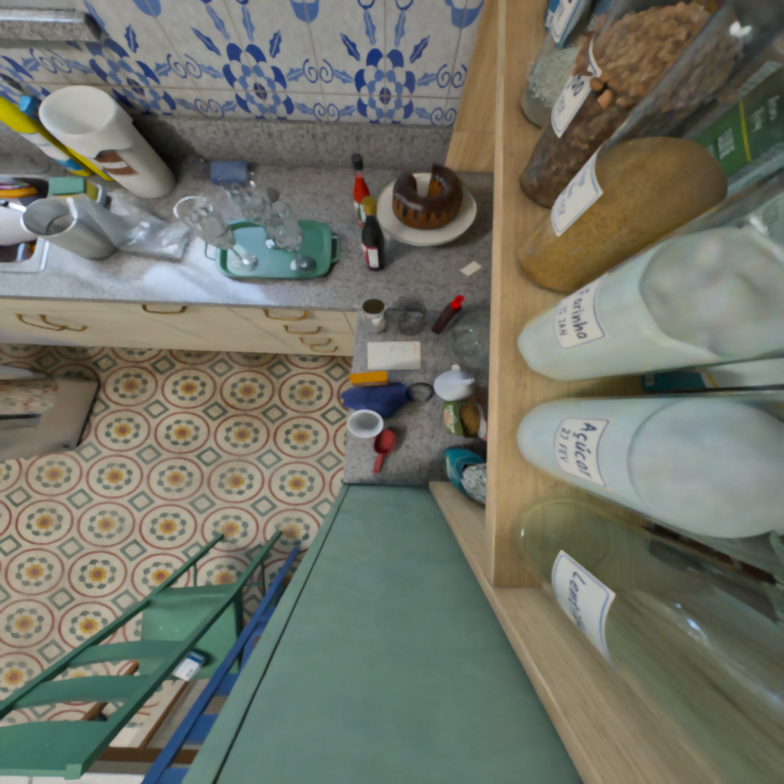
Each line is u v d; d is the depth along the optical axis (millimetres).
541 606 226
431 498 528
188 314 818
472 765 135
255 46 467
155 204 669
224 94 543
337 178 679
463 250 659
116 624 860
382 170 682
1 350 1540
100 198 648
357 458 602
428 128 583
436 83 511
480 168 670
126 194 672
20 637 1375
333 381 1528
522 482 259
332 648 197
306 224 651
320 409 1510
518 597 236
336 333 977
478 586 272
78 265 651
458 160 650
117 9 429
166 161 682
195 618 972
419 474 599
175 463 1474
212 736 144
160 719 1121
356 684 172
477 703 164
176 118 583
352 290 646
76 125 558
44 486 1458
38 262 648
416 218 541
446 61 478
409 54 470
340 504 482
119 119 518
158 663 955
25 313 872
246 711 157
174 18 436
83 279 647
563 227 210
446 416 569
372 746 141
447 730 150
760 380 183
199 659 929
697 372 221
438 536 374
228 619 972
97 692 632
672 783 120
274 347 1273
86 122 565
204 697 699
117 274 648
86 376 1525
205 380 1525
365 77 506
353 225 665
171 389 1519
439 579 281
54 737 539
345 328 906
